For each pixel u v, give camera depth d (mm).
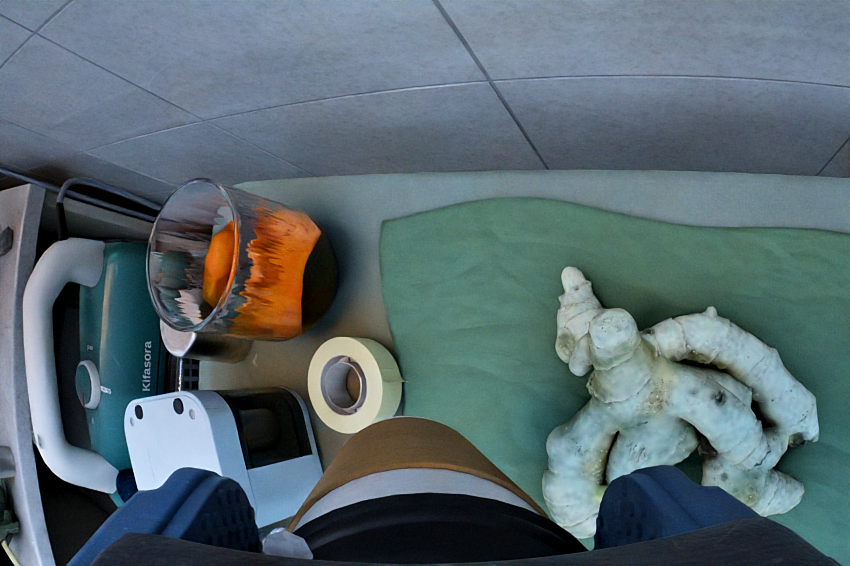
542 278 279
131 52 253
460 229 296
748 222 253
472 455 112
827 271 234
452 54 276
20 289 429
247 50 268
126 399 329
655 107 319
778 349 236
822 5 179
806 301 235
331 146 443
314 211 330
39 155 459
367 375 273
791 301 238
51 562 380
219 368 334
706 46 237
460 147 430
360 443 121
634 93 304
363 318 306
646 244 265
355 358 278
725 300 249
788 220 246
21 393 413
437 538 65
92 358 324
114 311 328
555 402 265
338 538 66
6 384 408
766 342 239
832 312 230
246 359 328
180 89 316
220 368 334
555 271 277
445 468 95
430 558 61
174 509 56
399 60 285
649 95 304
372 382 271
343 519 69
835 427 218
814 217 242
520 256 284
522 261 283
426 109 355
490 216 292
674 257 260
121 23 218
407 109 357
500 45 263
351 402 293
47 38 213
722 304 249
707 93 289
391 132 404
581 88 306
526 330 276
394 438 117
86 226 675
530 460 262
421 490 79
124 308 334
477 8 229
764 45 224
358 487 85
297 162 494
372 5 228
